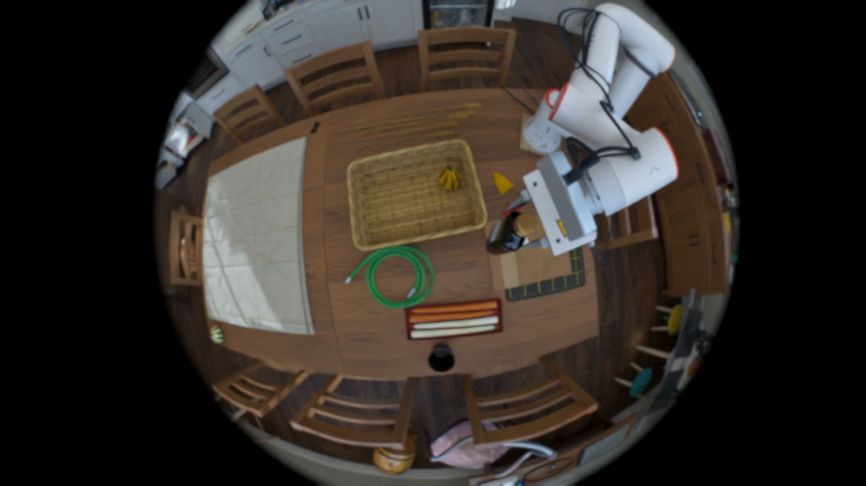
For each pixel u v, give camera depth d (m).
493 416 0.596
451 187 0.754
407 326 0.702
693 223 1.034
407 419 0.597
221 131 1.780
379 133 0.847
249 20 0.908
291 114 1.760
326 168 0.819
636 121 1.545
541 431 0.454
